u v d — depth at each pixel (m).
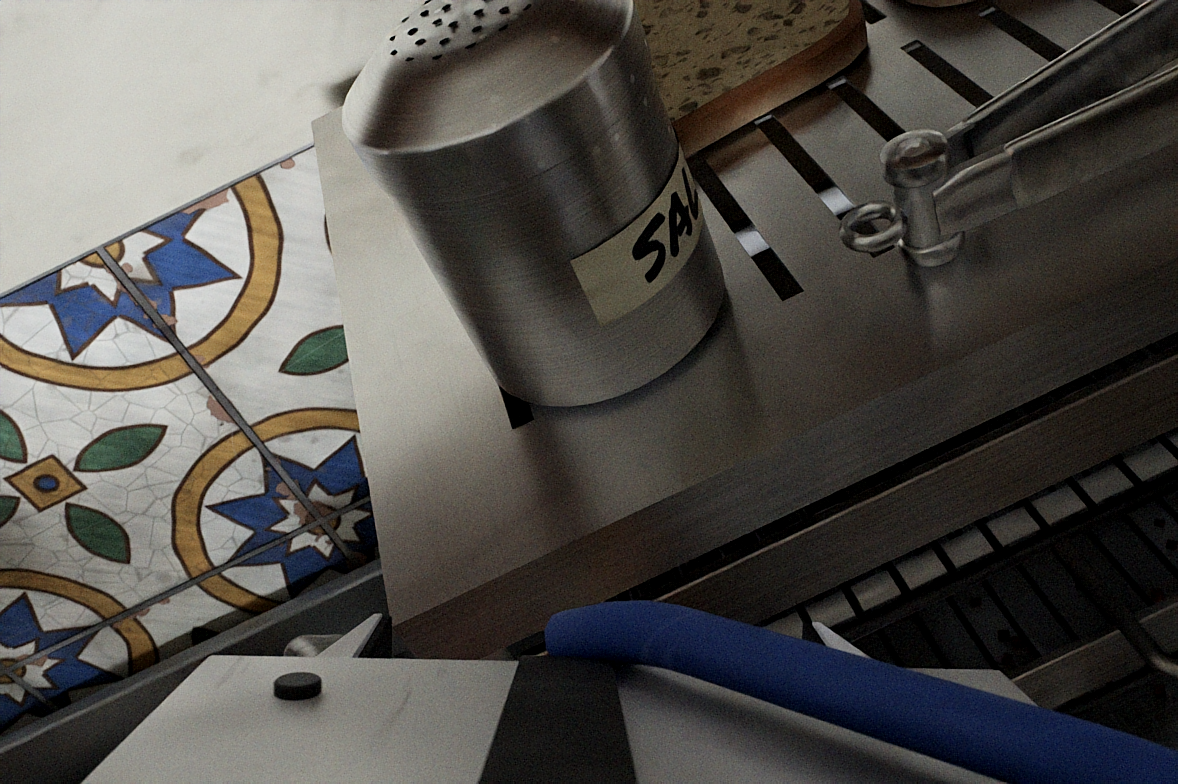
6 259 0.499
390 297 0.348
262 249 0.528
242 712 0.139
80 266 0.510
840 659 0.132
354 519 0.643
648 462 0.261
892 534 0.287
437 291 0.341
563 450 0.274
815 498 0.265
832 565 0.288
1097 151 0.260
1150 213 0.260
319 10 0.470
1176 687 0.476
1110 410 0.280
